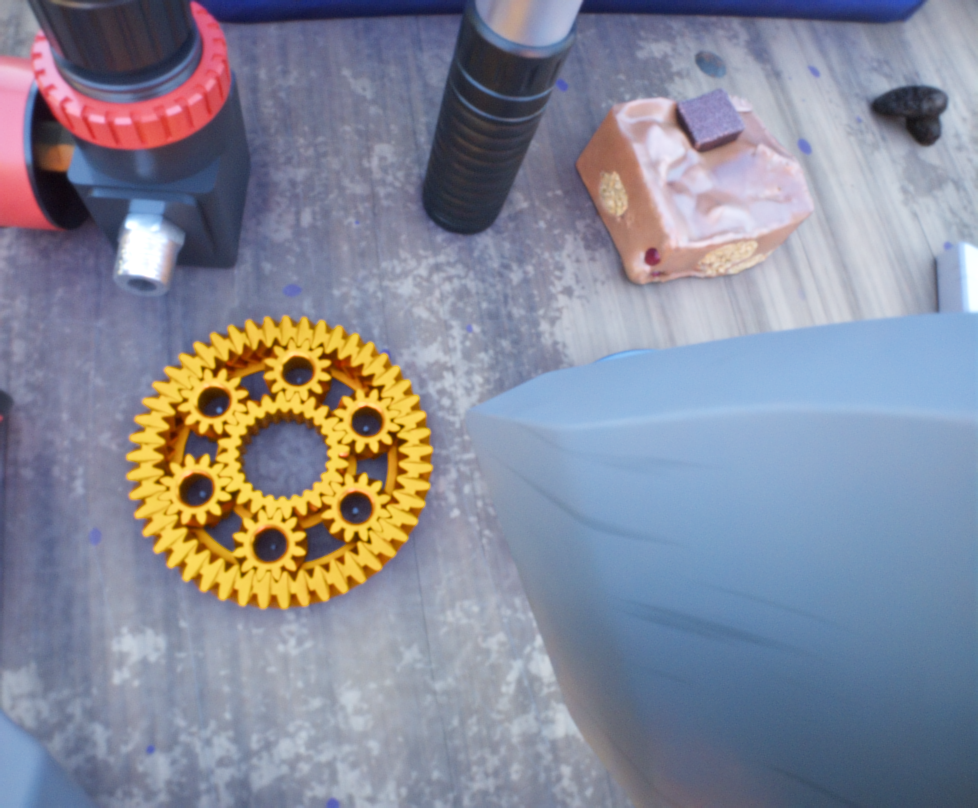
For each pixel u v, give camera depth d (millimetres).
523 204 209
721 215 196
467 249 198
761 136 211
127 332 166
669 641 57
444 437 178
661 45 251
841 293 231
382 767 148
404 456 163
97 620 143
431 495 172
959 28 318
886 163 263
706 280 217
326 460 168
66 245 169
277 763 143
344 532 154
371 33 217
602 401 55
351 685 152
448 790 150
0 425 151
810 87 266
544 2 119
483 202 182
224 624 150
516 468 68
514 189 210
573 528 60
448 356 186
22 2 189
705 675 56
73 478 151
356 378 172
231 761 141
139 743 137
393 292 188
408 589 163
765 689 52
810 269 231
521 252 203
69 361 160
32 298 162
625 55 244
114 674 140
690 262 202
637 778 79
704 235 194
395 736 151
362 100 207
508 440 66
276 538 159
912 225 254
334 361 171
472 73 139
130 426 159
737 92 253
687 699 60
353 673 153
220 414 164
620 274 209
